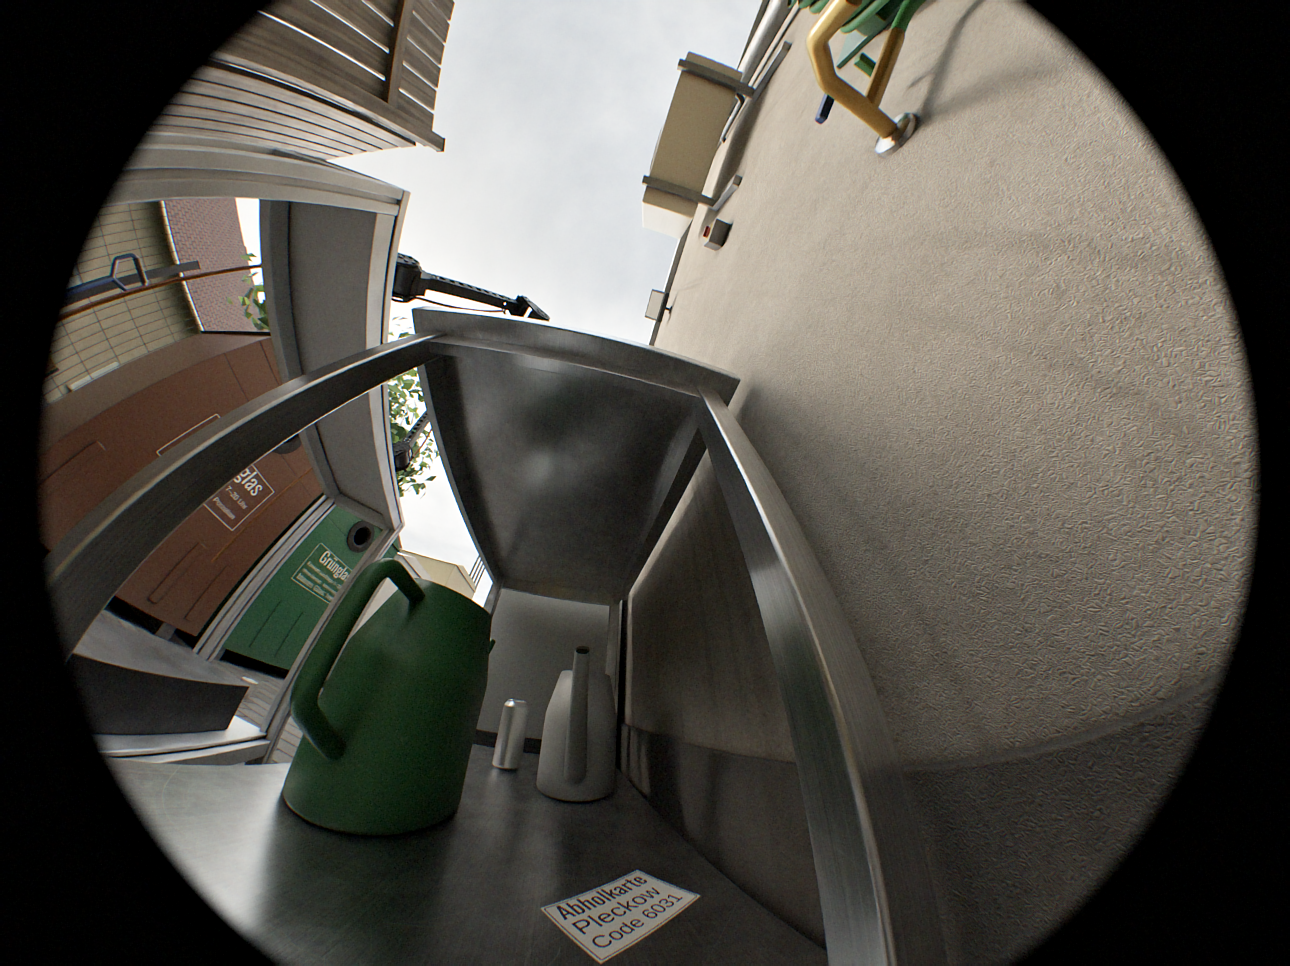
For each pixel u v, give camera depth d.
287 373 0.268
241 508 0.564
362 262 0.195
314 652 0.100
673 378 0.396
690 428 0.440
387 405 0.400
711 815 0.196
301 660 0.281
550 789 0.257
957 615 0.092
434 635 0.228
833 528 0.210
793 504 0.272
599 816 0.207
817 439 0.250
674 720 0.399
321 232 0.162
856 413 0.202
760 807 0.149
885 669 0.124
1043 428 0.061
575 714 0.282
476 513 0.607
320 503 0.501
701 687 0.353
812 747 0.080
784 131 0.319
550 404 0.421
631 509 0.615
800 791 0.126
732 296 0.562
